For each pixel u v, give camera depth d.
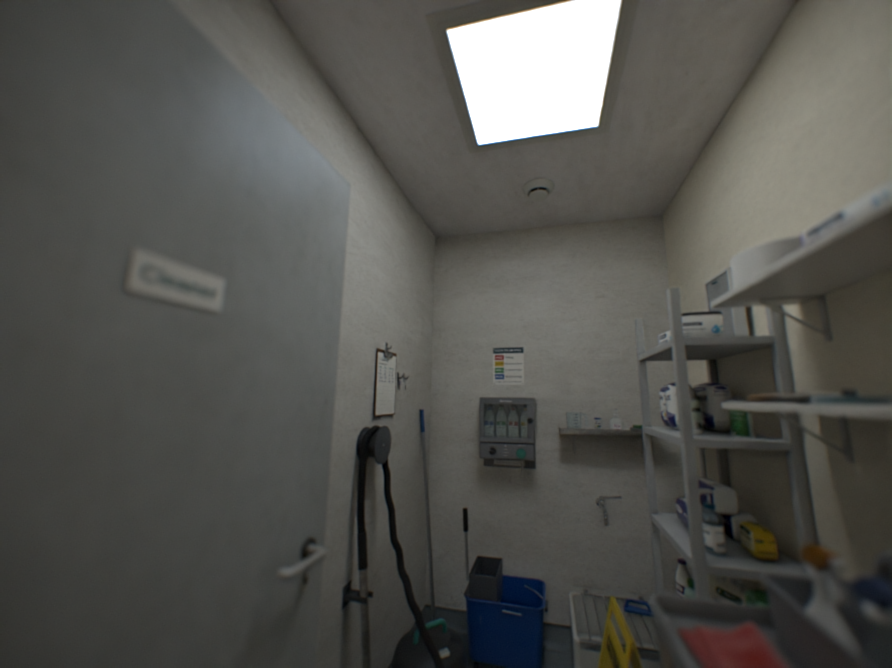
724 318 1.432
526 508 2.208
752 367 1.361
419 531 2.182
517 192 2.087
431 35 1.187
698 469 1.886
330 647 1.286
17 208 0.442
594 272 2.365
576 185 2.013
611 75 1.318
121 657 0.528
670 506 2.035
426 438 2.358
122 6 0.559
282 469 0.843
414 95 1.424
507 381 2.370
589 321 2.317
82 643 0.486
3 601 0.420
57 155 0.480
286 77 1.150
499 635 1.818
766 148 1.236
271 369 0.822
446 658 1.498
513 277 2.488
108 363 0.525
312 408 0.952
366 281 1.627
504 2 1.083
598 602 2.011
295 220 0.915
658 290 2.253
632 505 2.079
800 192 1.080
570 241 2.439
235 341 0.733
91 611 0.497
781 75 1.149
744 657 0.610
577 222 2.435
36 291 0.456
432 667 1.458
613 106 1.464
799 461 1.093
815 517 1.060
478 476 2.307
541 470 2.226
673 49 1.226
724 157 1.521
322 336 1.003
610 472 2.136
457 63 1.281
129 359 0.551
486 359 2.430
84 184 0.506
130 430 0.549
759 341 1.175
